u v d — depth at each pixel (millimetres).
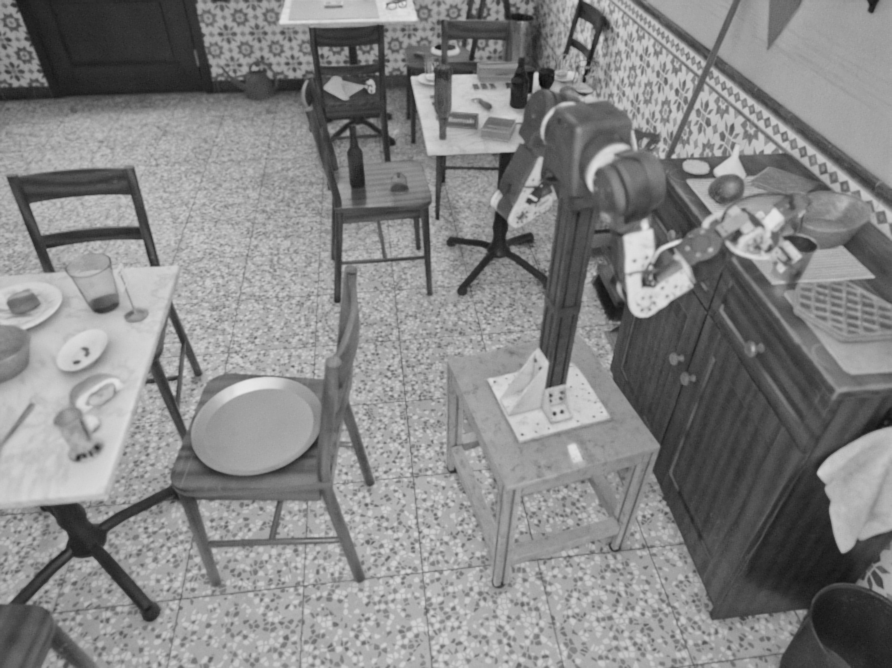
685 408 1749
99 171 1881
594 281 2839
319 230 3172
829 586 1523
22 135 3943
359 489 2034
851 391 1136
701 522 1707
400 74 4573
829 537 1506
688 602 1769
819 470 1279
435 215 3243
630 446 1576
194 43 4267
